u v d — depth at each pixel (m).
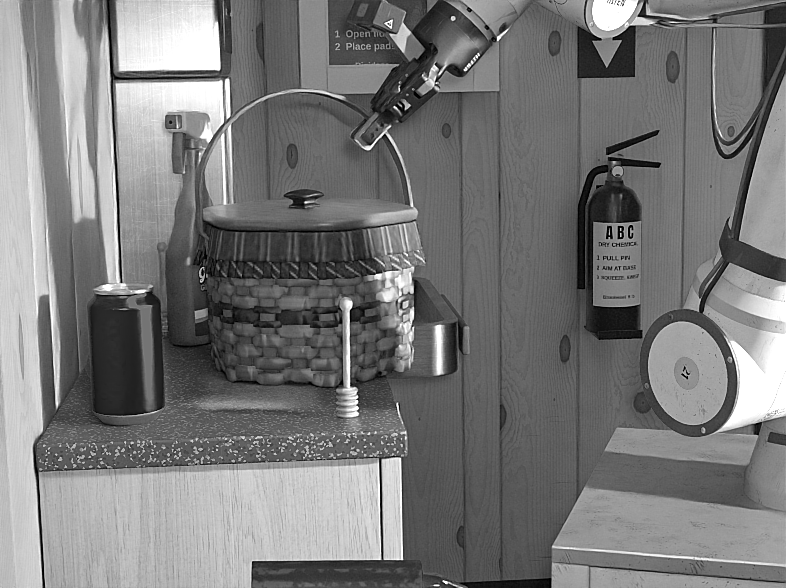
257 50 2.831
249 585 1.266
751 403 1.248
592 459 3.030
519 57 2.880
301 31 2.660
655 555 1.249
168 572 1.258
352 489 1.261
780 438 1.372
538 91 2.895
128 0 1.879
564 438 3.017
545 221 2.939
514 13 1.504
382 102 1.528
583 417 3.013
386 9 1.437
